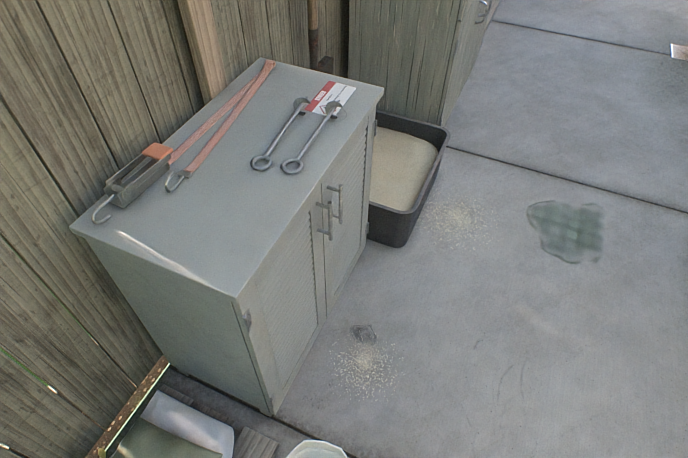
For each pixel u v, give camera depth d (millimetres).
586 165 2233
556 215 2008
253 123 1163
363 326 1642
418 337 1614
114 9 937
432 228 1956
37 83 835
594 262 1838
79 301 1106
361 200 1526
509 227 1961
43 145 886
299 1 1623
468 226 1964
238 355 1100
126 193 934
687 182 2155
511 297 1726
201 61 1154
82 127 955
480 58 2923
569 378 1516
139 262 940
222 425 1297
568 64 2879
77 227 926
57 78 868
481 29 2441
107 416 1356
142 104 1091
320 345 1592
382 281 1772
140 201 976
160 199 981
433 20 1788
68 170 957
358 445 1375
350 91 1263
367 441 1382
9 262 899
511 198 2079
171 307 1058
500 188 2122
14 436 1051
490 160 2255
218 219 943
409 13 1809
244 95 1244
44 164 910
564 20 3294
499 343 1600
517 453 1361
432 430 1404
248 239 907
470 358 1562
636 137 2384
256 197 986
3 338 941
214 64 1199
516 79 2757
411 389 1489
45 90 854
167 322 1158
